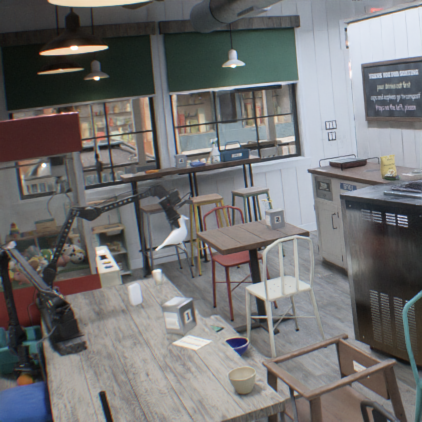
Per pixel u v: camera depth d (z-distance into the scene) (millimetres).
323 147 7370
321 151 7350
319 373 3575
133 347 2333
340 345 2431
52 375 2052
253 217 6878
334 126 7421
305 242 6779
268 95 9509
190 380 2036
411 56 5254
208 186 6544
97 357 2229
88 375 2064
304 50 7136
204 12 5402
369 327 3693
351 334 4147
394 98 5534
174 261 6297
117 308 2810
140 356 2244
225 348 2312
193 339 2404
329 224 5747
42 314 2682
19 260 2379
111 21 5807
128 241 6042
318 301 4856
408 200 3345
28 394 2224
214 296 4808
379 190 3719
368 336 3716
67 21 3111
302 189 7228
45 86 5423
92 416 1760
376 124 5885
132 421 1740
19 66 5259
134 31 5857
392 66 5490
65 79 5539
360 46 5942
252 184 6490
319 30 7238
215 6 5108
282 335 4196
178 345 2348
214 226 6606
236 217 6756
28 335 2883
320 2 7218
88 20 5665
